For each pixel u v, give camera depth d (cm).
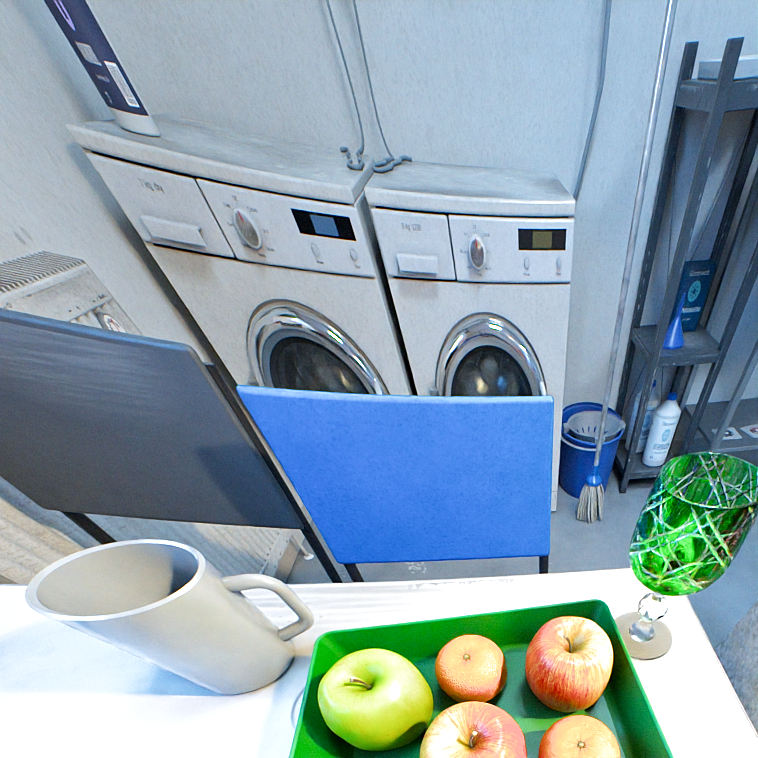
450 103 124.0
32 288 78.5
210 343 128.6
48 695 28.6
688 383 181.3
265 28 116.7
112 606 24.6
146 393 52.5
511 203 102.4
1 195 87.1
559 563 155.2
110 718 27.6
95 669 29.9
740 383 144.5
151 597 26.2
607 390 133.2
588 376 176.7
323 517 55.1
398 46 118.3
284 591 26.3
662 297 159.4
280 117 124.7
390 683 21.6
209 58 119.5
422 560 62.3
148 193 99.2
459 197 101.2
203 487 61.2
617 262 150.1
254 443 57.5
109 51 95.4
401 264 106.6
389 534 58.0
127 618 20.8
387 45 118.2
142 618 21.1
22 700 28.3
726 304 164.5
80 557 23.2
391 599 35.4
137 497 63.0
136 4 115.7
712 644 129.7
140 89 122.9
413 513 55.7
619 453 190.9
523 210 103.4
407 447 49.0
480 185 111.2
